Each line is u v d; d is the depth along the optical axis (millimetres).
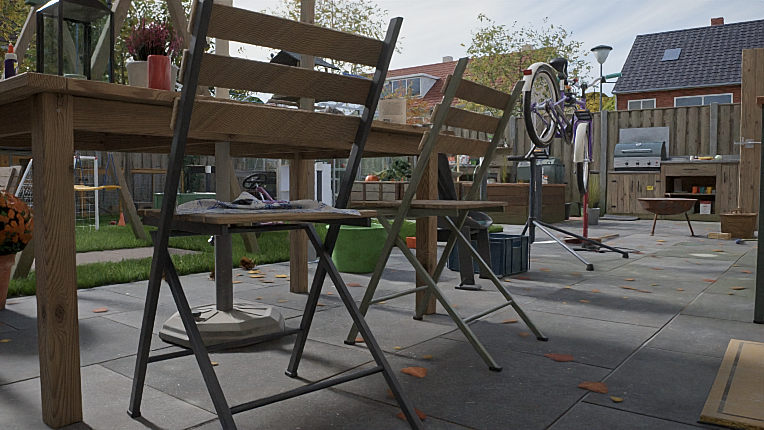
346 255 3429
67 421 1221
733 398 1339
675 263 3883
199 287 2934
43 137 1166
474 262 3425
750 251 4592
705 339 1940
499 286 2024
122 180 4857
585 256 4275
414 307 2480
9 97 1235
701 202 8707
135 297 2666
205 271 3481
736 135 8775
